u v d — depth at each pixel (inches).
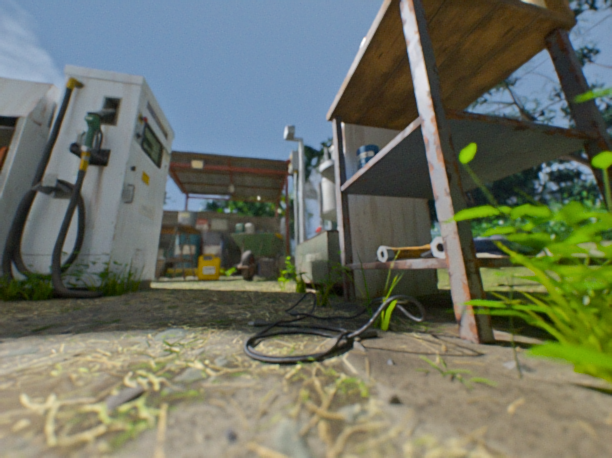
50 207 48.64
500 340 14.22
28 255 45.79
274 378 9.70
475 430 6.42
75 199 45.67
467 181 32.06
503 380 9.21
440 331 15.96
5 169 46.60
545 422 6.70
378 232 38.62
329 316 20.66
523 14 23.77
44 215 48.05
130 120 56.95
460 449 5.76
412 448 5.81
